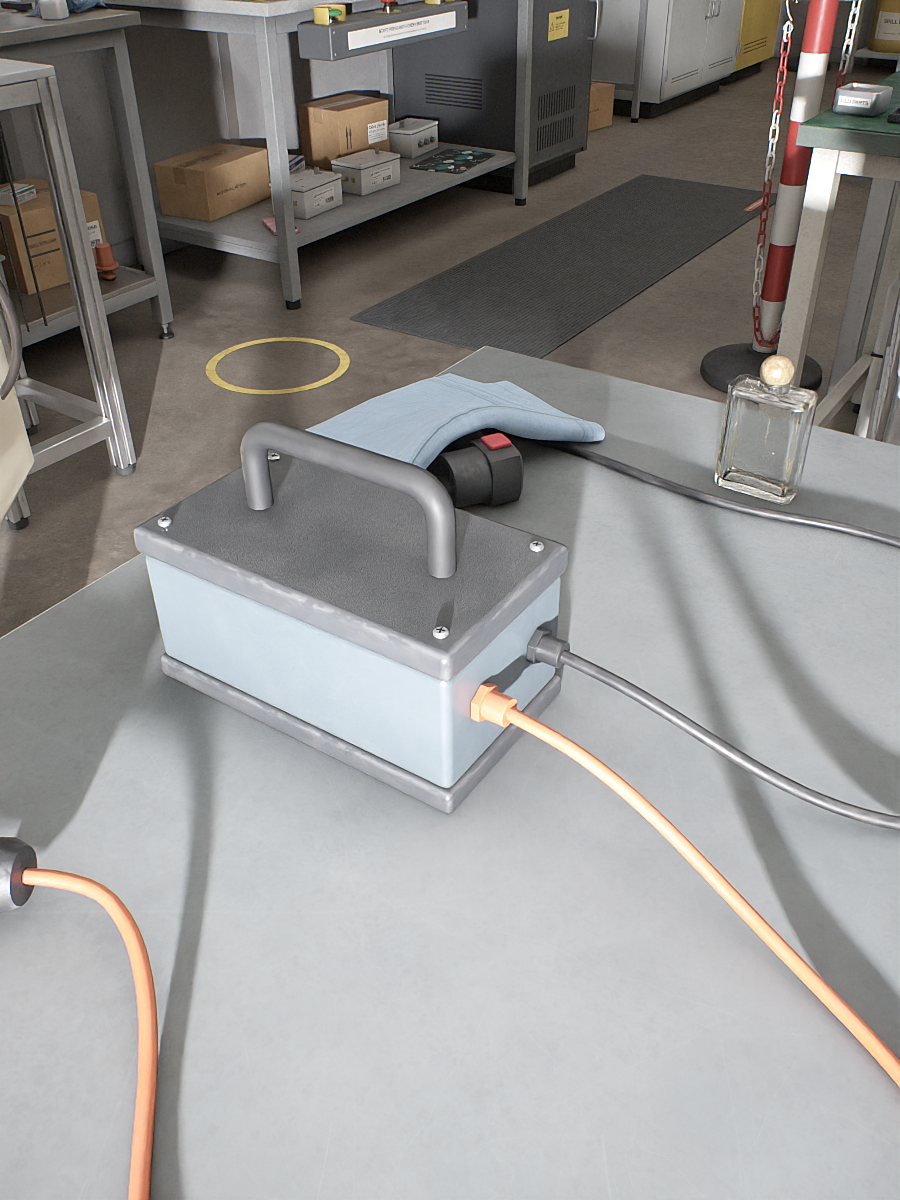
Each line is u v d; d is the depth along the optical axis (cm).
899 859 41.3
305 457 43.6
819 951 37.9
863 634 53.1
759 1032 35.3
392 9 288.4
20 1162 32.0
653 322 300.8
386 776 44.4
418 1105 33.4
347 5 290.3
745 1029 35.4
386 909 39.6
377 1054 34.8
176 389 266.4
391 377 271.2
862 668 50.9
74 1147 32.4
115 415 221.3
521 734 46.9
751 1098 33.5
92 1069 34.5
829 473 66.7
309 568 43.3
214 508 47.4
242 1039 35.3
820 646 52.3
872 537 59.9
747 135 494.6
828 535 60.7
